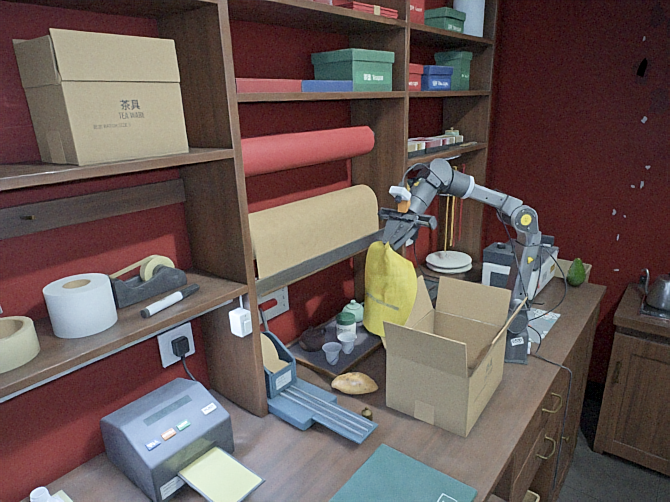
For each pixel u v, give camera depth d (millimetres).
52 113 674
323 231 1196
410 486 843
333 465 911
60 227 826
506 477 1047
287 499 836
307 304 1427
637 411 1928
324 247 1208
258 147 994
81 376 905
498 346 1077
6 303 781
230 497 785
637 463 2037
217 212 938
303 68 1230
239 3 867
